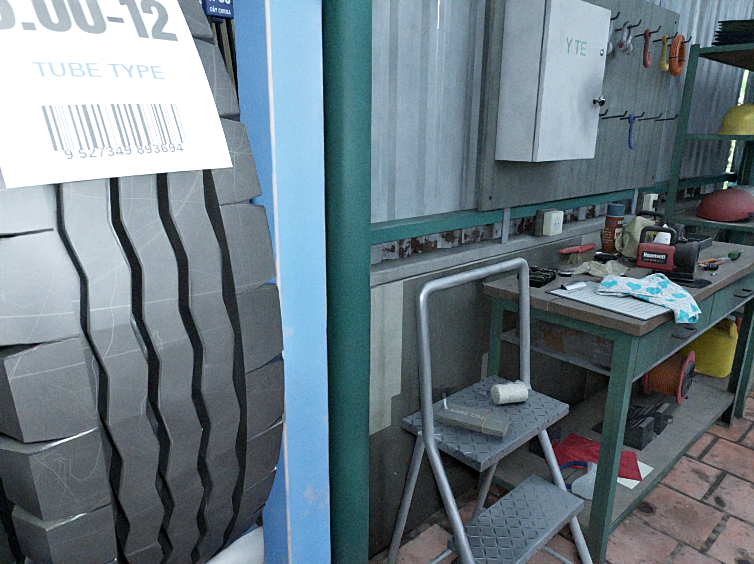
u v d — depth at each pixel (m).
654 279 1.631
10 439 0.232
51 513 0.236
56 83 0.219
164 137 0.243
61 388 0.220
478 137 1.757
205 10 0.924
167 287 0.242
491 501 1.975
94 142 0.224
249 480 0.318
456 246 1.795
